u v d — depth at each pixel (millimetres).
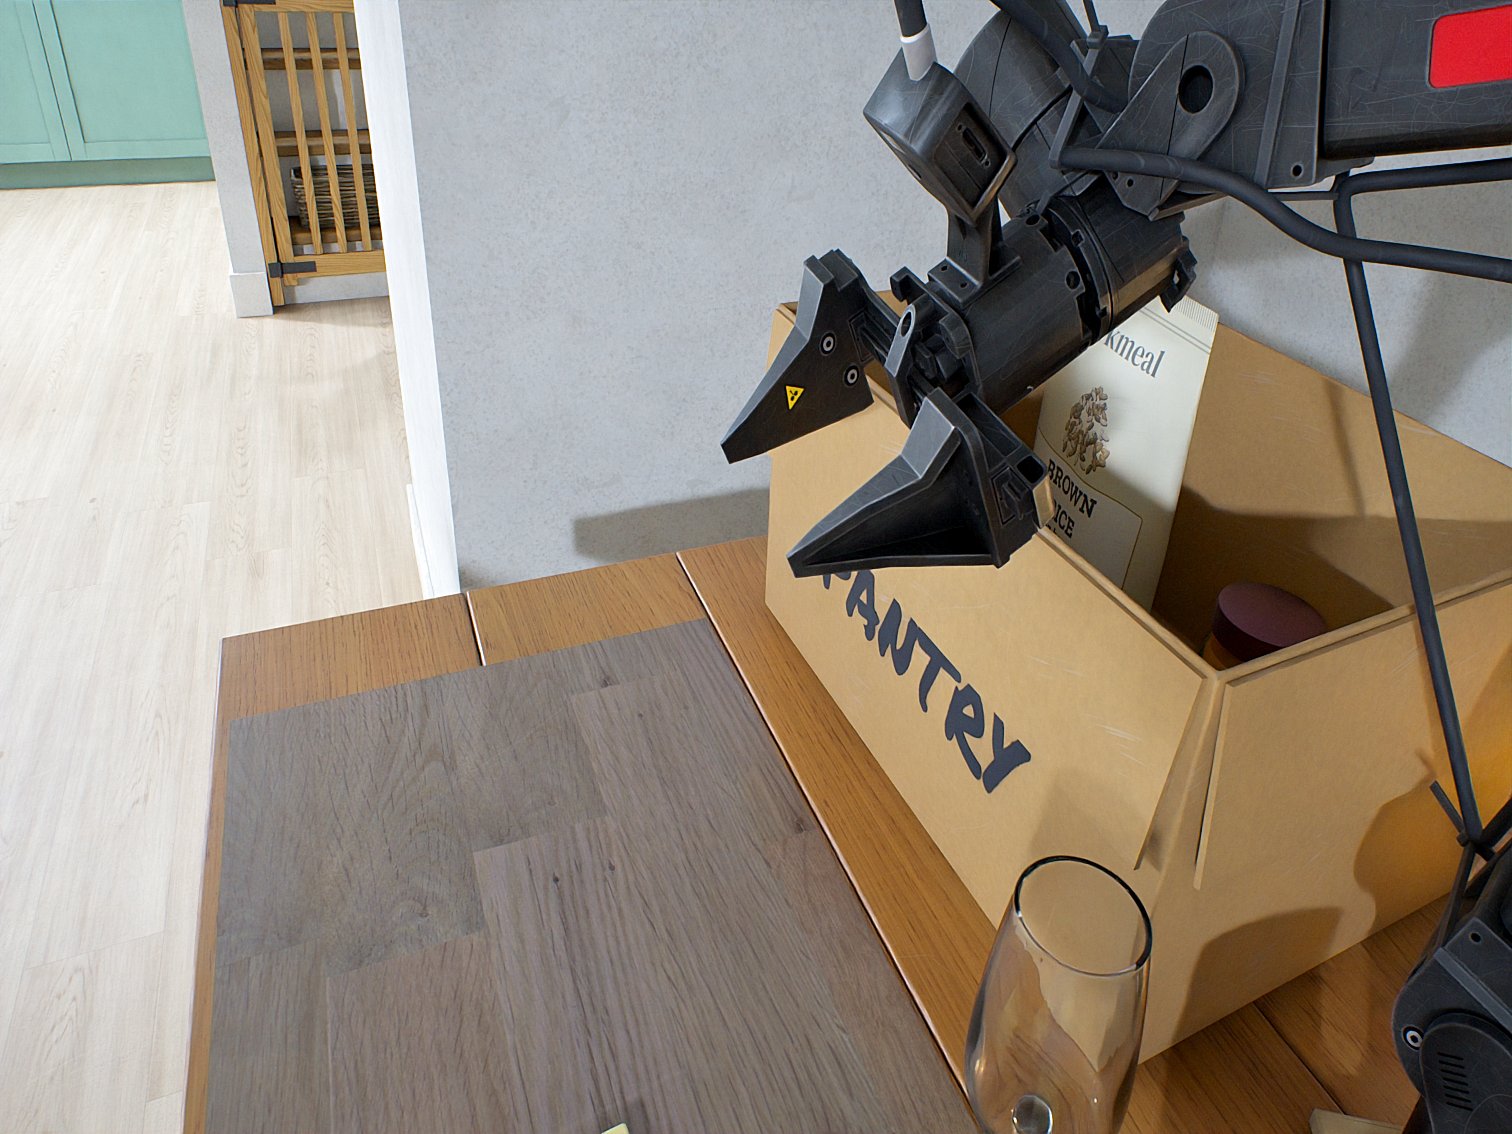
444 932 540
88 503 2408
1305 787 434
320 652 719
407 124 1025
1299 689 409
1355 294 391
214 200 4394
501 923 546
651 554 1293
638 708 689
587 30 1009
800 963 537
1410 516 399
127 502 2421
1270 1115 485
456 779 628
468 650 730
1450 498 584
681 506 1281
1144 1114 482
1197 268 1461
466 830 596
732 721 684
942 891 581
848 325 461
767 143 1130
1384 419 396
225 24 3034
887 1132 467
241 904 547
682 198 1118
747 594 805
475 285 1068
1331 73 331
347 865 571
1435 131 315
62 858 1589
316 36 3148
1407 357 1212
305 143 3256
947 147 362
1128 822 429
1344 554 651
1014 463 375
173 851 1611
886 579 585
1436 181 369
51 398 2828
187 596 2141
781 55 1096
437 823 599
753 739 671
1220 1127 479
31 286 3483
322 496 2493
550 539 1227
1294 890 500
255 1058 479
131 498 2437
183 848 1617
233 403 2866
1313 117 335
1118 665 430
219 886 556
